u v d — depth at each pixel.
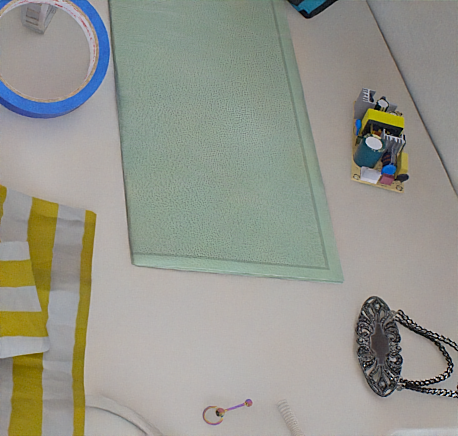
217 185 0.933
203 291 0.874
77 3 0.951
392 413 0.839
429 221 0.959
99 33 0.951
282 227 0.919
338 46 1.069
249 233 0.909
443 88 1.010
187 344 0.843
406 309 0.899
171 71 1.002
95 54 0.948
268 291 0.885
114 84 0.988
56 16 1.026
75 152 0.934
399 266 0.924
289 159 0.965
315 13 1.083
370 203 0.959
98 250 0.880
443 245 0.945
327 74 1.044
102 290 0.858
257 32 1.053
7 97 0.928
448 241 0.949
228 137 0.967
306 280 0.897
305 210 0.934
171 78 0.997
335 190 0.960
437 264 0.932
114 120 0.963
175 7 1.053
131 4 1.046
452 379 0.867
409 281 0.916
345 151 0.990
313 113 1.010
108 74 0.994
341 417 0.829
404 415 0.840
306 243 0.914
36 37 1.005
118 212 0.905
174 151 0.947
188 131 0.963
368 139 0.968
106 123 0.959
